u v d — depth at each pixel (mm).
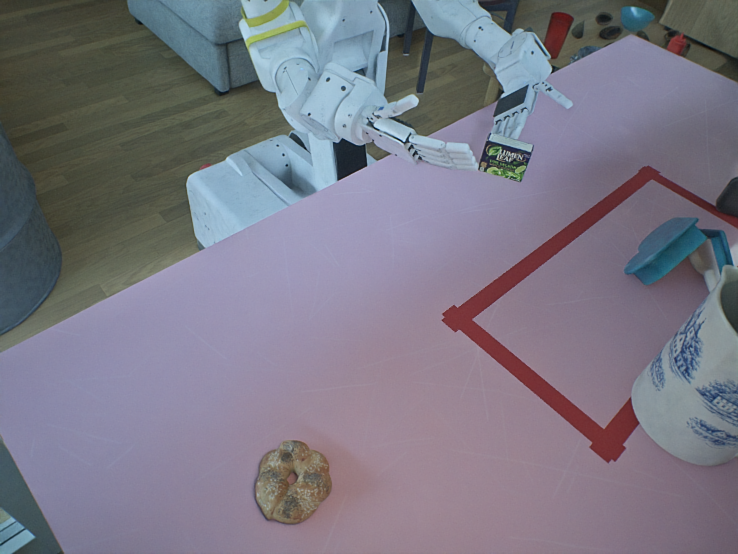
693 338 637
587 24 2446
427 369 777
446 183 1053
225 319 803
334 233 938
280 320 811
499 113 1125
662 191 1095
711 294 628
